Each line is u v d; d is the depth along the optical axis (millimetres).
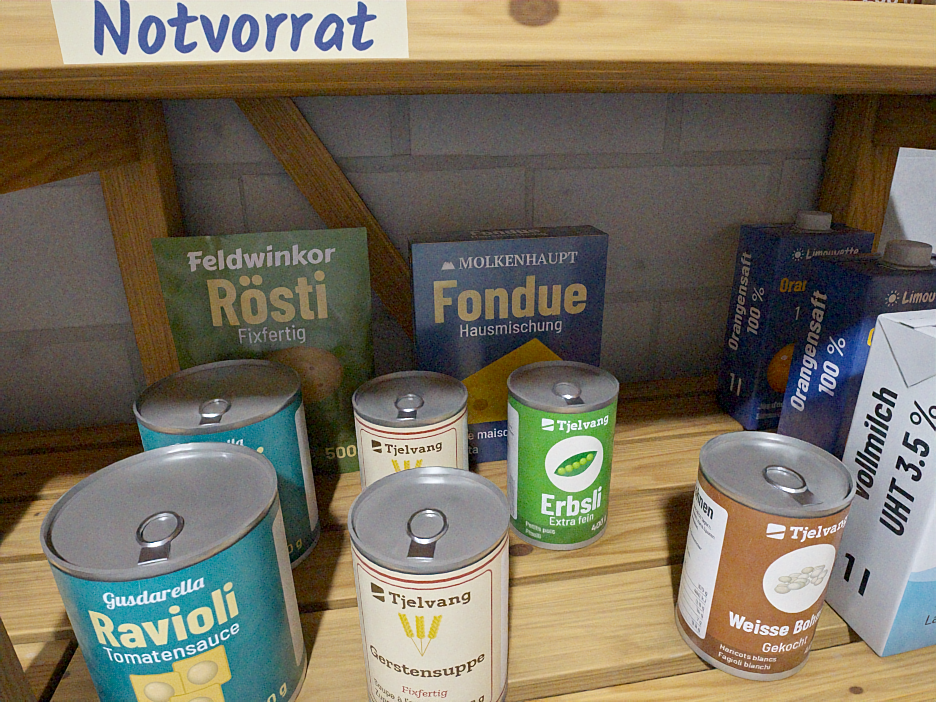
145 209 481
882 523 315
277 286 445
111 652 246
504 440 510
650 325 660
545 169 579
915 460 292
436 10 154
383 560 247
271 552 276
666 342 670
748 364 547
